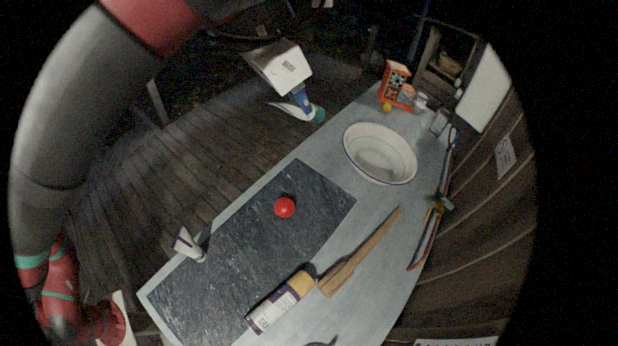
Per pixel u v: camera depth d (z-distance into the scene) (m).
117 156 2.047
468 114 0.490
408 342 0.308
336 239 0.558
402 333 0.357
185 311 0.453
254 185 0.651
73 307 0.313
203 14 0.069
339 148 0.737
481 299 0.193
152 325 0.809
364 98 0.937
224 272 0.512
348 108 0.877
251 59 0.240
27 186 0.053
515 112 0.251
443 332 0.230
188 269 0.512
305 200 0.622
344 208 0.607
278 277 0.506
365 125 0.676
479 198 0.366
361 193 0.636
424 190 0.643
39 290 0.107
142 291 0.471
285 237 0.562
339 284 0.461
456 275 0.319
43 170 0.059
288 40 0.220
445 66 1.100
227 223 0.584
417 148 0.757
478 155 0.478
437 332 0.246
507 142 0.278
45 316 0.237
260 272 0.513
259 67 0.231
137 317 0.725
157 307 0.452
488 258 0.234
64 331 0.253
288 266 0.521
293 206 0.564
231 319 0.449
